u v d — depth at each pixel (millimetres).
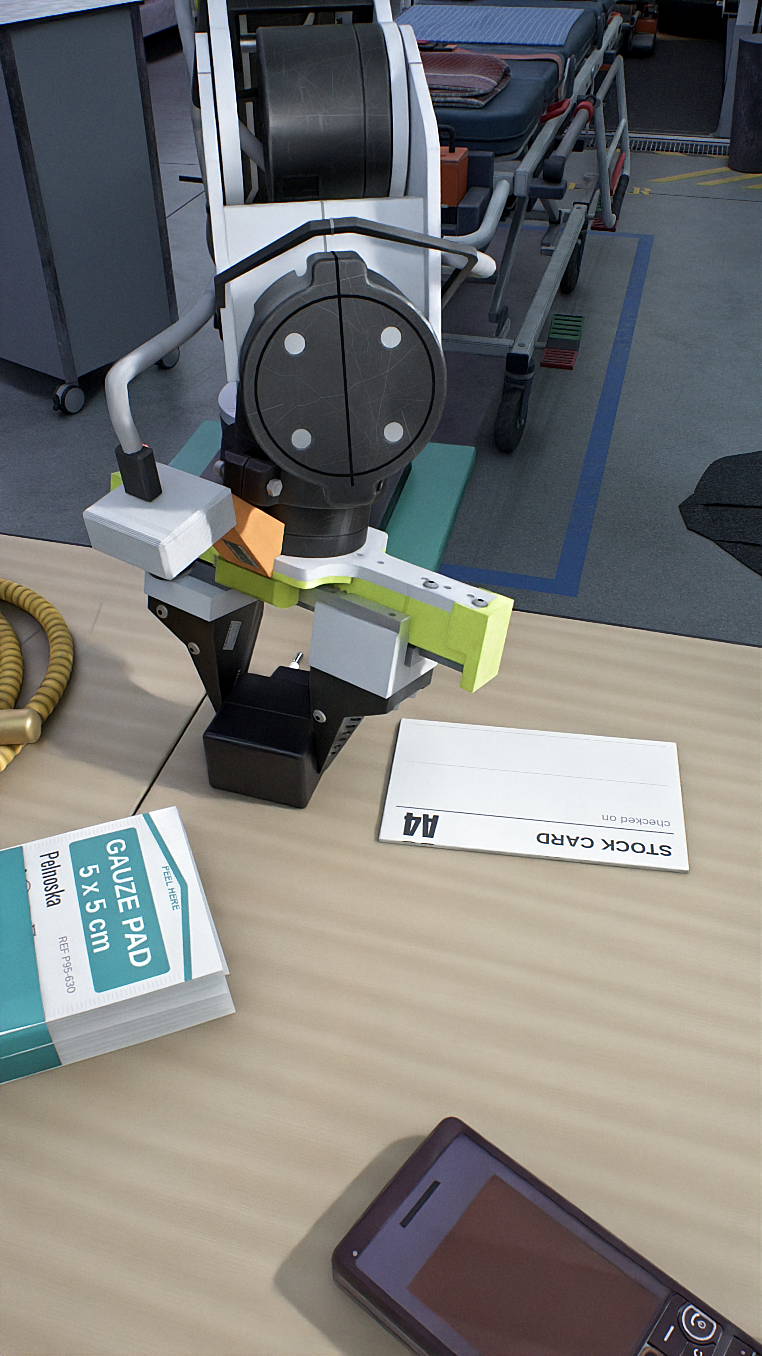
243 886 422
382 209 325
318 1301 304
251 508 369
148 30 6267
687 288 3335
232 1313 301
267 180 363
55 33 2234
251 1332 297
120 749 484
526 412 2501
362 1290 293
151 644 544
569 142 1892
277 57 324
